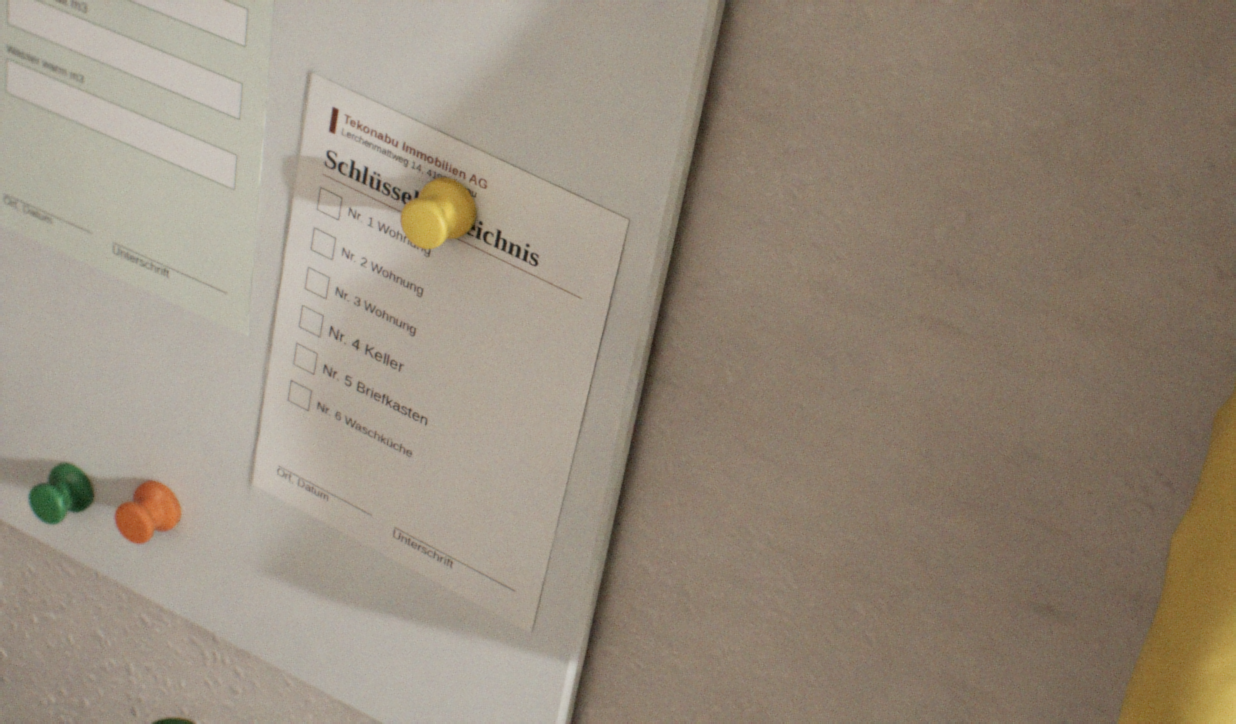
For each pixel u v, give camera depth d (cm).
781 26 82.4
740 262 87.3
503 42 86.7
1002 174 80.8
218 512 104.1
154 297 100.5
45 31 97.0
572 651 97.6
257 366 99.3
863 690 92.9
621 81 85.0
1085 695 88.0
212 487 103.6
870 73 81.6
